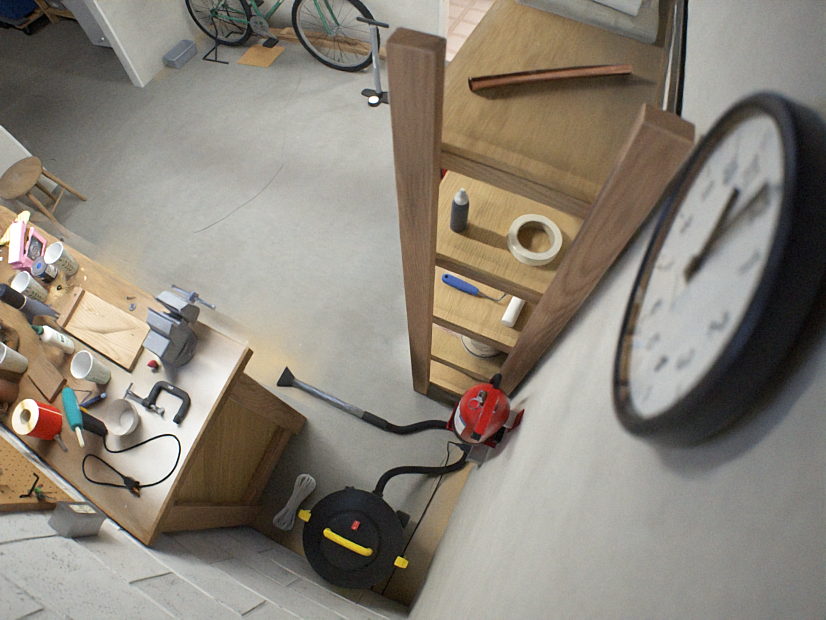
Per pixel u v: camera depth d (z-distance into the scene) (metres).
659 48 0.765
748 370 0.169
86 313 1.167
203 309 2.173
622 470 0.333
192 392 1.099
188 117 2.764
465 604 0.661
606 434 0.410
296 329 2.134
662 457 0.274
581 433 0.497
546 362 1.014
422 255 0.882
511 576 0.494
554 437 0.623
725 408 0.183
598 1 0.760
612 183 0.515
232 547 1.346
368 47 2.948
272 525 1.759
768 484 0.157
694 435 0.205
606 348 0.543
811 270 0.151
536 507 0.543
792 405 0.163
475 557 0.790
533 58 0.728
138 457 1.019
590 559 0.307
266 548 1.556
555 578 0.356
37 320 1.174
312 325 2.144
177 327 1.050
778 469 0.155
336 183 2.497
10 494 0.710
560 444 0.571
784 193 0.160
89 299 1.187
